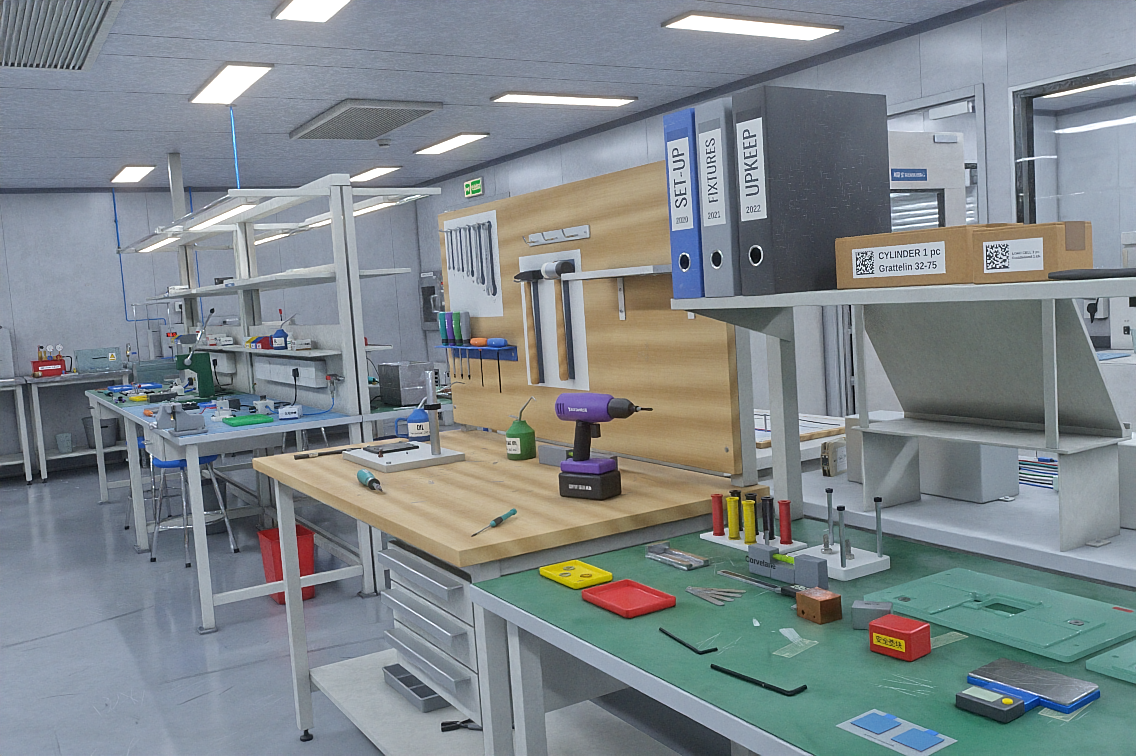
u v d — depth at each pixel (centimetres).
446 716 262.2
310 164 839.6
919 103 498.3
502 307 287.3
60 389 886.9
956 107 483.1
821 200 161.9
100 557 550.1
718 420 209.1
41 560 552.4
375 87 555.5
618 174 231.2
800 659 126.4
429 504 212.2
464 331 300.5
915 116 737.7
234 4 388.1
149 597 465.1
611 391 243.0
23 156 703.7
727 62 552.4
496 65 521.9
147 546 556.7
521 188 853.8
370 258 1027.7
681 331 216.9
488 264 288.7
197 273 942.1
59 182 845.7
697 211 171.4
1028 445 168.0
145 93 531.8
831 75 546.4
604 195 237.0
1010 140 458.5
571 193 249.5
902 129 731.2
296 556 296.0
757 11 450.2
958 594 143.5
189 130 647.3
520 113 666.7
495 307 291.1
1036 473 225.9
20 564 546.4
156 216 922.0
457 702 192.4
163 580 493.3
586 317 249.3
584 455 208.9
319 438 982.2
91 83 501.3
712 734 286.2
